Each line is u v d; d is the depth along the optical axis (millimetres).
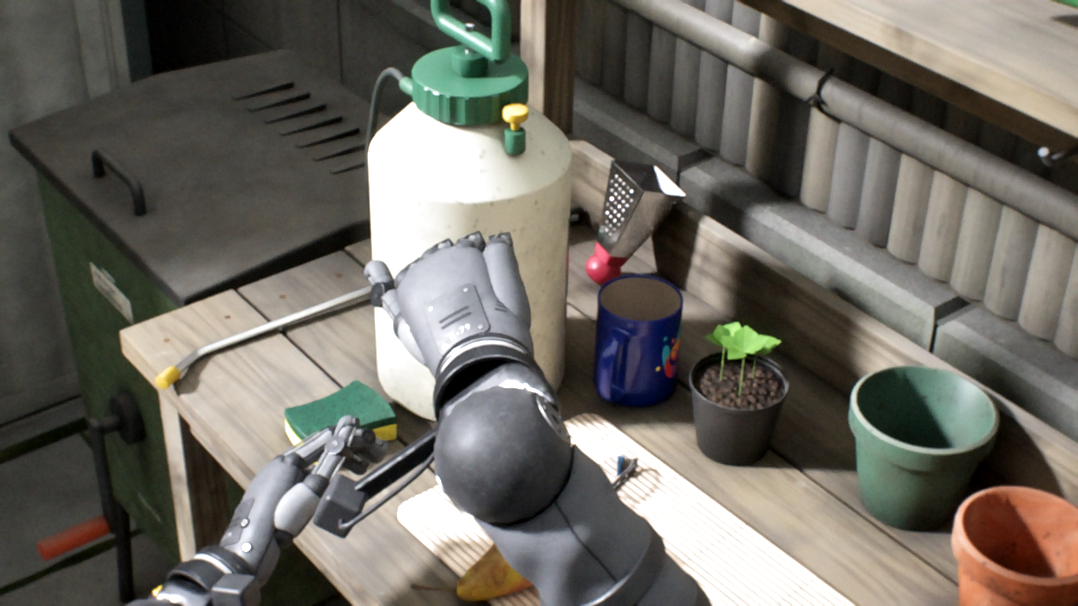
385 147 1453
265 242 1846
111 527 2163
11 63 2579
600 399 1582
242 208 1905
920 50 1175
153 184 1959
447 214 1412
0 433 2870
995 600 1276
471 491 843
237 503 1986
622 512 878
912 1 1221
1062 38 1170
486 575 1329
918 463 1363
